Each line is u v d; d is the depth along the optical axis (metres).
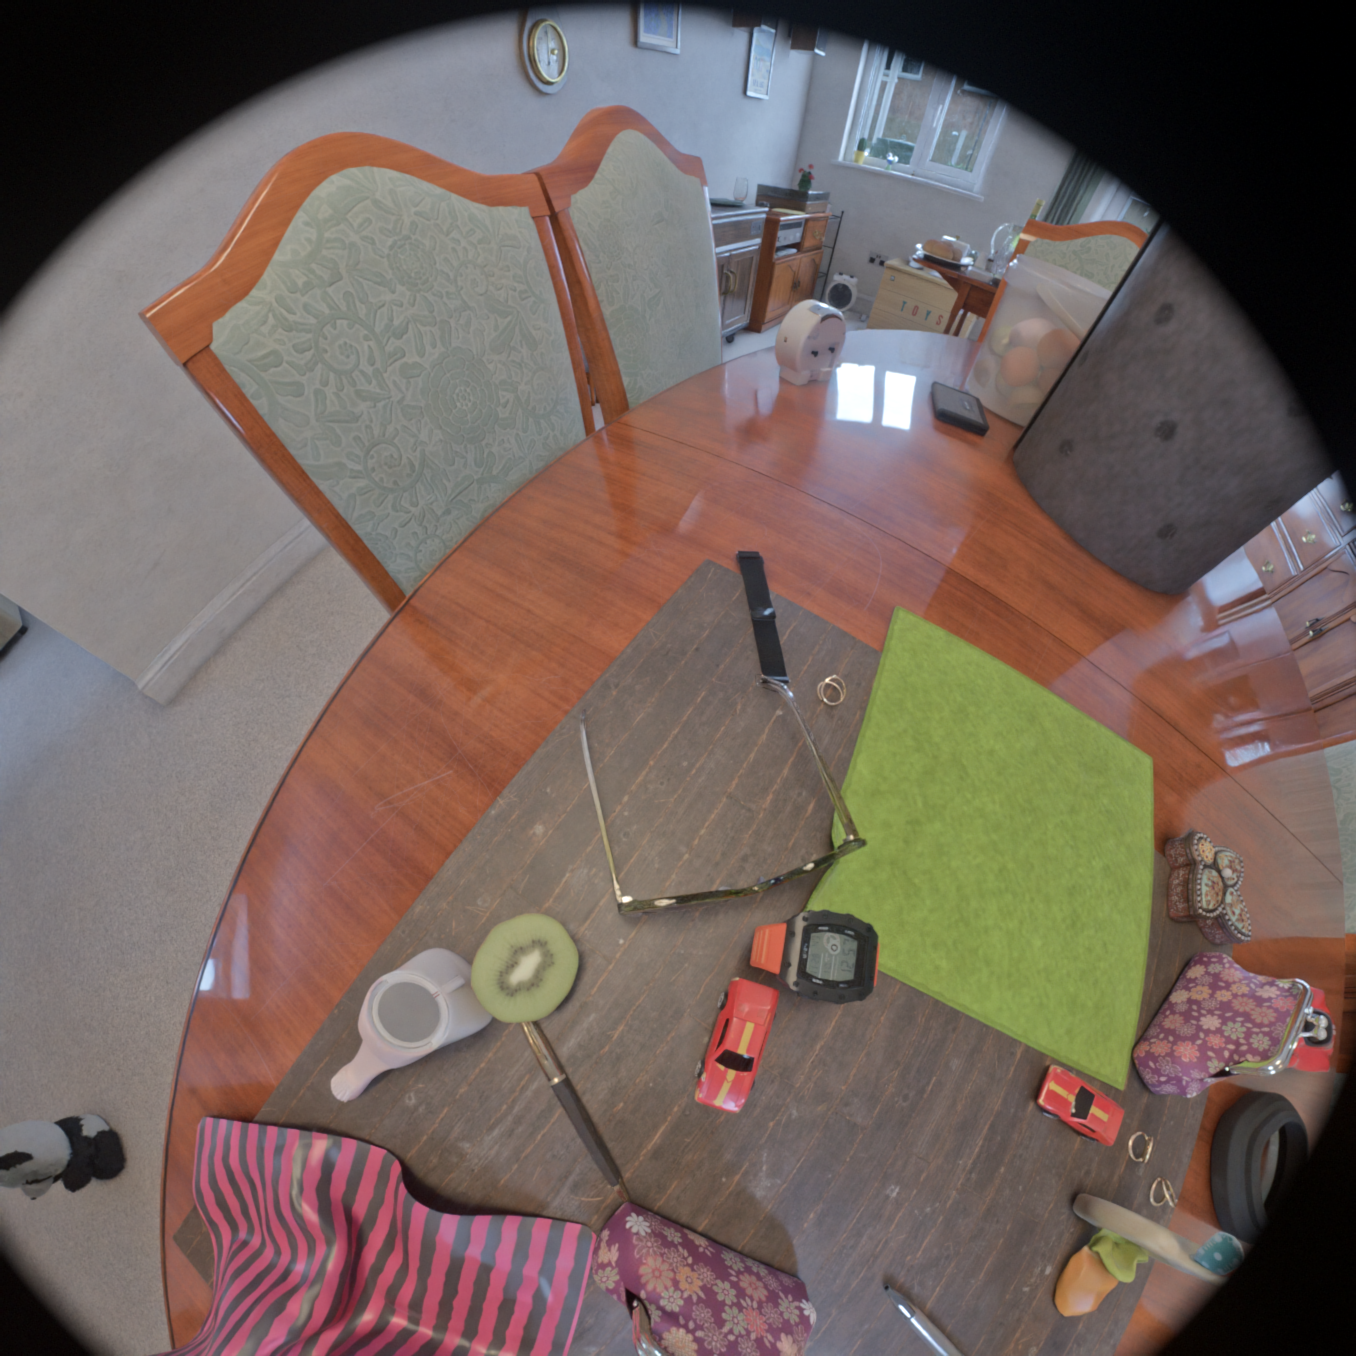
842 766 0.292
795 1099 0.219
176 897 0.991
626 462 0.421
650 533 0.377
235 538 1.167
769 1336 0.134
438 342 0.334
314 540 1.408
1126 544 0.351
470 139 0.825
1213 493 0.256
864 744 0.295
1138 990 0.222
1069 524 0.392
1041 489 0.407
